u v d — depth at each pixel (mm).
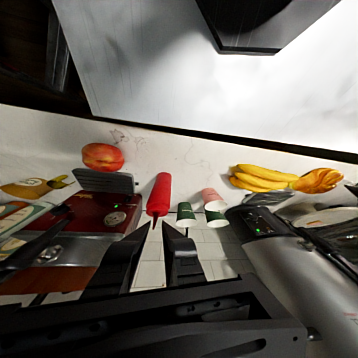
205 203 315
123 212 287
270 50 128
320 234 567
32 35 593
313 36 124
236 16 109
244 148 264
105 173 290
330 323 188
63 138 233
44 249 159
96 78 145
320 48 131
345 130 208
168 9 109
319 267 248
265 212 415
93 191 352
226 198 433
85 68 138
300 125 199
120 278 56
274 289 261
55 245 201
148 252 400
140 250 99
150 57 132
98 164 209
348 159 737
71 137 232
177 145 253
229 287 56
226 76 147
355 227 435
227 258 427
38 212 377
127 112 175
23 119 204
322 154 868
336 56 136
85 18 111
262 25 113
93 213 274
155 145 251
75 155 265
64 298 271
